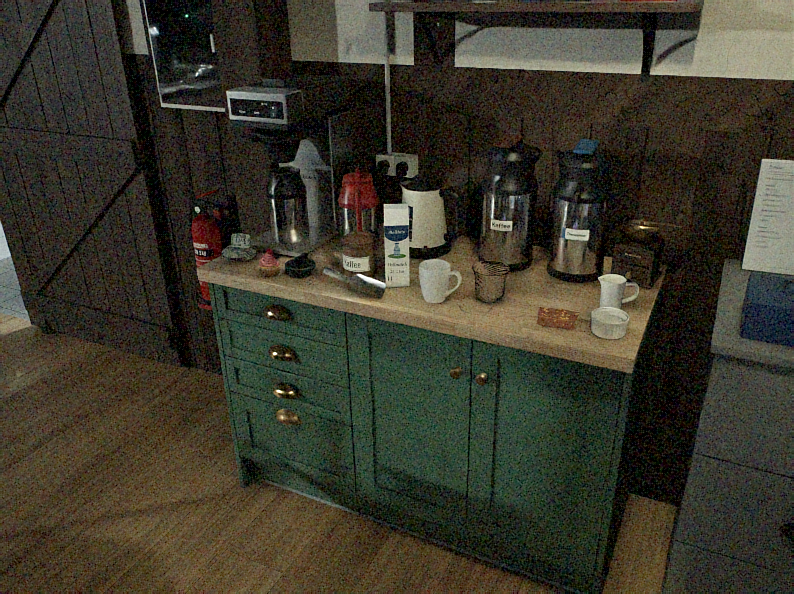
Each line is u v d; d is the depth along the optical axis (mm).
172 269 3051
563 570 2033
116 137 2810
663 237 2009
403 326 1849
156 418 2899
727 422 1563
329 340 1995
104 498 2459
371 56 2194
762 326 1482
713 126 1828
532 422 1794
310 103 2012
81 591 2088
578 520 1848
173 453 2683
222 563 2176
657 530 2264
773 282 1564
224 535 2284
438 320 1739
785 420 1500
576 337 1634
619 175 1993
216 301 2147
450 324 1727
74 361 3346
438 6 1812
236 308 2131
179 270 3035
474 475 1953
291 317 2026
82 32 2659
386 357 1932
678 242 1996
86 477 2565
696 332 2082
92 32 2639
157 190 2890
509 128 2086
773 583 1680
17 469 2615
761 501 1605
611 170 1997
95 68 2705
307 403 2156
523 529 1963
